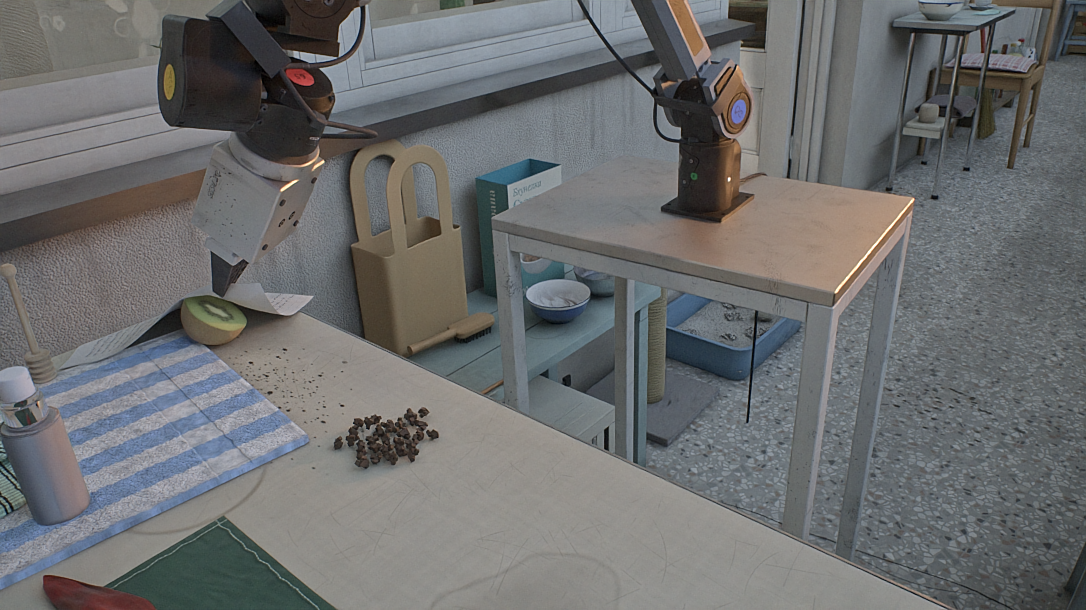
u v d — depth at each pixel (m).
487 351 1.430
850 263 0.798
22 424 0.496
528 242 0.943
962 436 1.875
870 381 1.063
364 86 1.398
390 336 1.399
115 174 1.085
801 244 0.847
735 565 0.476
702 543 0.494
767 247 0.843
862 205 0.947
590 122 1.845
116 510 0.536
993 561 1.517
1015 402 1.991
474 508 0.532
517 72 1.650
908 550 1.554
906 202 0.951
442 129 1.500
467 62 1.569
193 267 1.189
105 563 0.498
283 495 0.551
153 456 0.590
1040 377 2.088
